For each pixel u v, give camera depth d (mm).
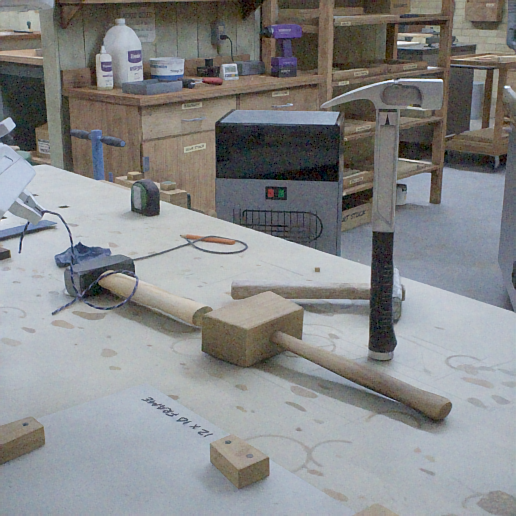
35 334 1255
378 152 1083
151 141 3624
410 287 1445
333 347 1208
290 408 1035
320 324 1289
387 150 1083
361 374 1061
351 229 4967
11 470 871
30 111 6317
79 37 3861
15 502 818
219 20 4459
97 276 1404
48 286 1454
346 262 1575
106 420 970
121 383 1101
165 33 4217
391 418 1011
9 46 6082
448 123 7069
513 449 943
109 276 1395
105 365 1153
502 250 3841
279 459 925
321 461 921
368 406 1040
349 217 4940
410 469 905
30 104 6304
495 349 1200
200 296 1406
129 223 1834
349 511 802
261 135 2145
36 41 6231
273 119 2197
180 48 4307
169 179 3735
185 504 814
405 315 1323
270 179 2176
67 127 3915
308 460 922
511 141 3720
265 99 4102
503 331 1262
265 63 4697
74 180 2235
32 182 2214
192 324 1253
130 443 922
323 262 1575
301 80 4218
